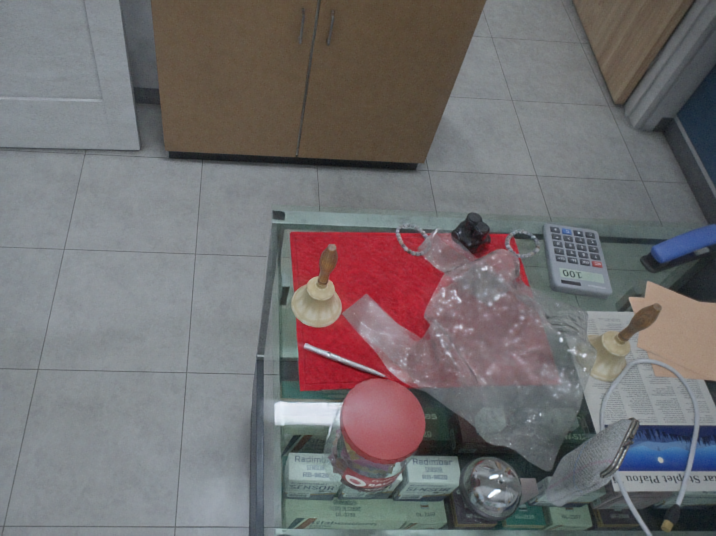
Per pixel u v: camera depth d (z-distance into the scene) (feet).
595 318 3.470
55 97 7.266
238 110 7.179
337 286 3.431
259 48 6.499
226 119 7.288
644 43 8.625
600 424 3.104
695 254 3.752
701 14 7.767
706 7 7.687
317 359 3.176
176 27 6.282
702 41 7.846
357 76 6.810
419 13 6.192
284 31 6.338
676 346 3.395
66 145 7.833
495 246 3.679
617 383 3.218
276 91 6.963
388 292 3.437
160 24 6.252
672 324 3.476
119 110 7.413
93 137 7.745
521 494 2.787
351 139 7.577
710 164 8.106
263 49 6.510
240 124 7.354
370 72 6.769
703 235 3.619
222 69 6.709
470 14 6.209
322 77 6.814
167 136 7.494
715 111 8.049
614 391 3.229
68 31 6.566
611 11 9.485
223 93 6.975
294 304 3.312
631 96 9.096
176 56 6.565
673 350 3.378
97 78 7.075
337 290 3.417
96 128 7.627
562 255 3.631
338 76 6.806
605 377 3.240
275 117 7.274
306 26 6.294
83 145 7.847
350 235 3.635
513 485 2.760
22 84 7.092
